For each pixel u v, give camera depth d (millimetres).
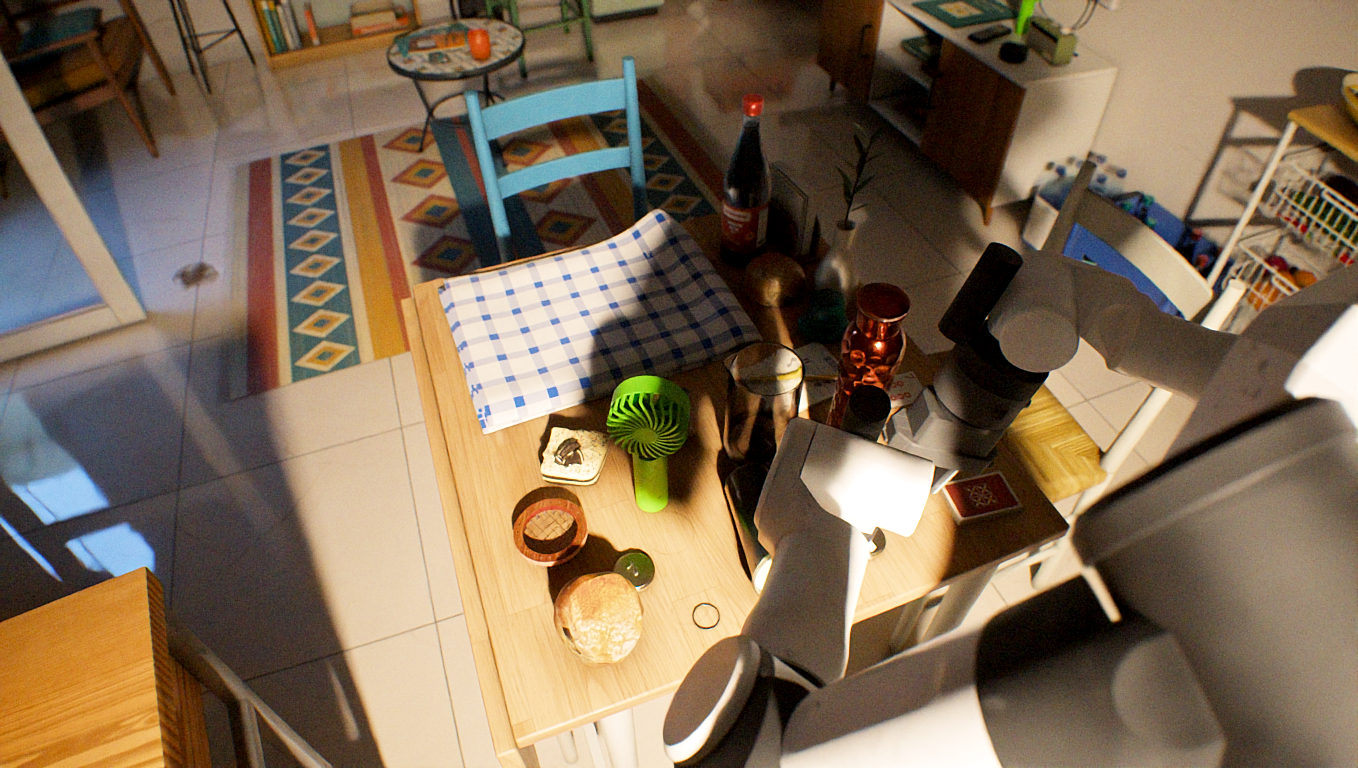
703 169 2948
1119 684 218
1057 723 232
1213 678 196
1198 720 200
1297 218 1862
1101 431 2006
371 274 2539
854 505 603
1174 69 2137
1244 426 201
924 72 2754
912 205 2757
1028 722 241
